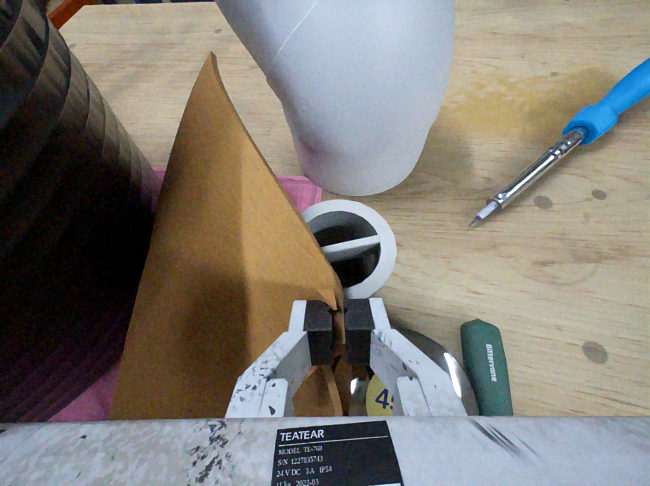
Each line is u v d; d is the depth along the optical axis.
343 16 0.122
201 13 0.406
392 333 0.079
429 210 0.215
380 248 0.113
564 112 0.248
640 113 0.239
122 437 0.050
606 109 0.207
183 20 0.401
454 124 0.254
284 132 0.273
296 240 0.096
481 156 0.235
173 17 0.409
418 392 0.061
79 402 0.175
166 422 0.053
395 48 0.131
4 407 0.124
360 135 0.164
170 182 0.148
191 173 0.131
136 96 0.325
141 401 0.115
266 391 0.064
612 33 0.291
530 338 0.167
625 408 0.148
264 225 0.103
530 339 0.167
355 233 0.136
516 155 0.232
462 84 0.279
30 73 0.100
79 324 0.135
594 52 0.281
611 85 0.257
